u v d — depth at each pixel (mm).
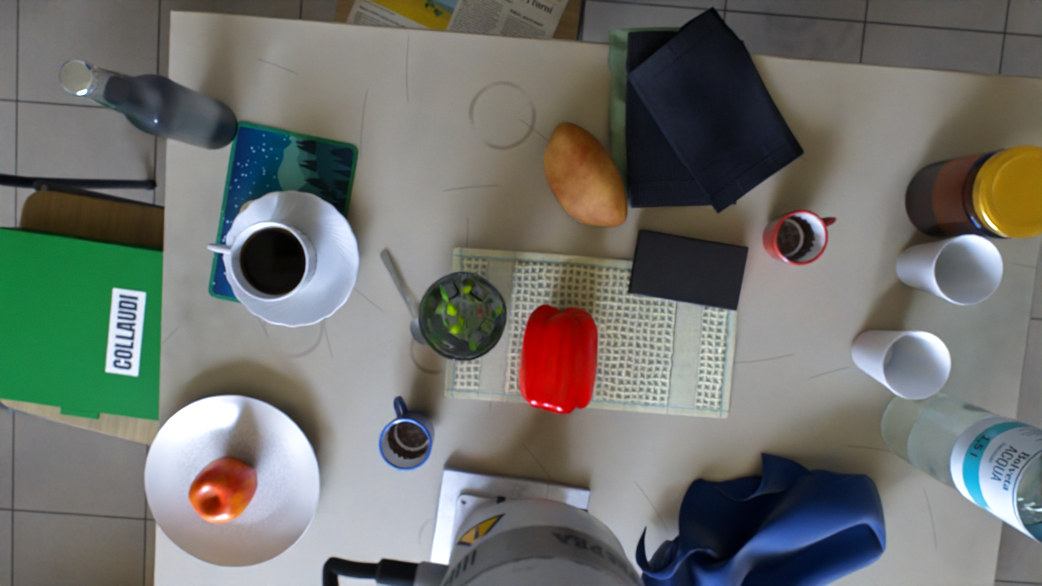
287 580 700
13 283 901
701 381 682
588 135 624
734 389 685
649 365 680
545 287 673
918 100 662
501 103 659
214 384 682
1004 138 665
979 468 533
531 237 671
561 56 656
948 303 679
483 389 681
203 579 699
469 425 687
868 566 702
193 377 681
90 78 461
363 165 664
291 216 661
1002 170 551
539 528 198
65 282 901
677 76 634
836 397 687
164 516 675
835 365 684
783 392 686
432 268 673
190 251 670
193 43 653
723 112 645
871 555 653
